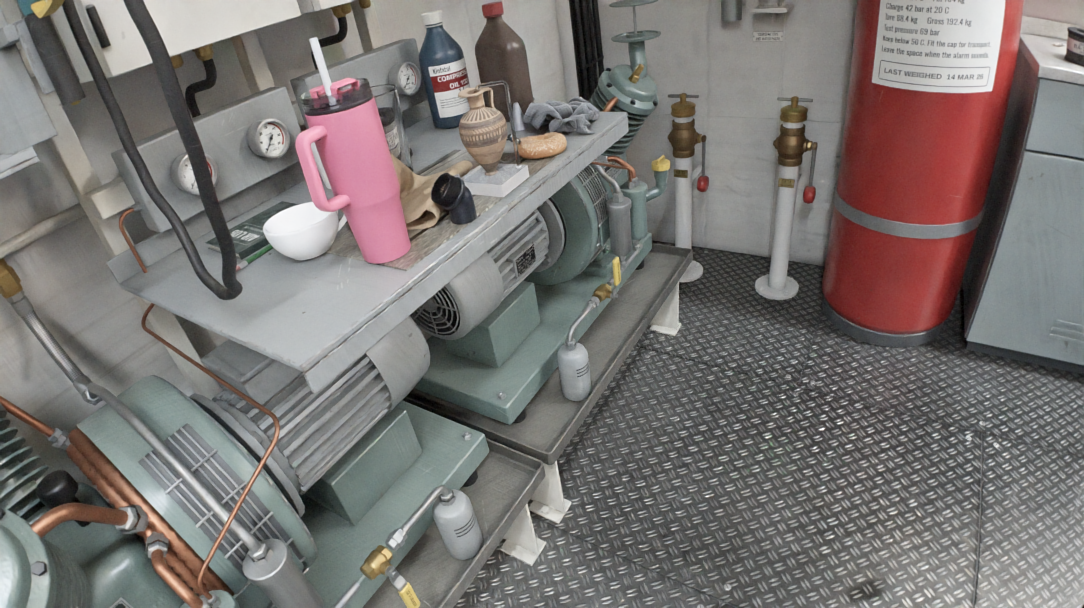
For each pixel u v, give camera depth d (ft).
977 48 3.684
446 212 2.620
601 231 4.453
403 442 3.567
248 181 2.963
